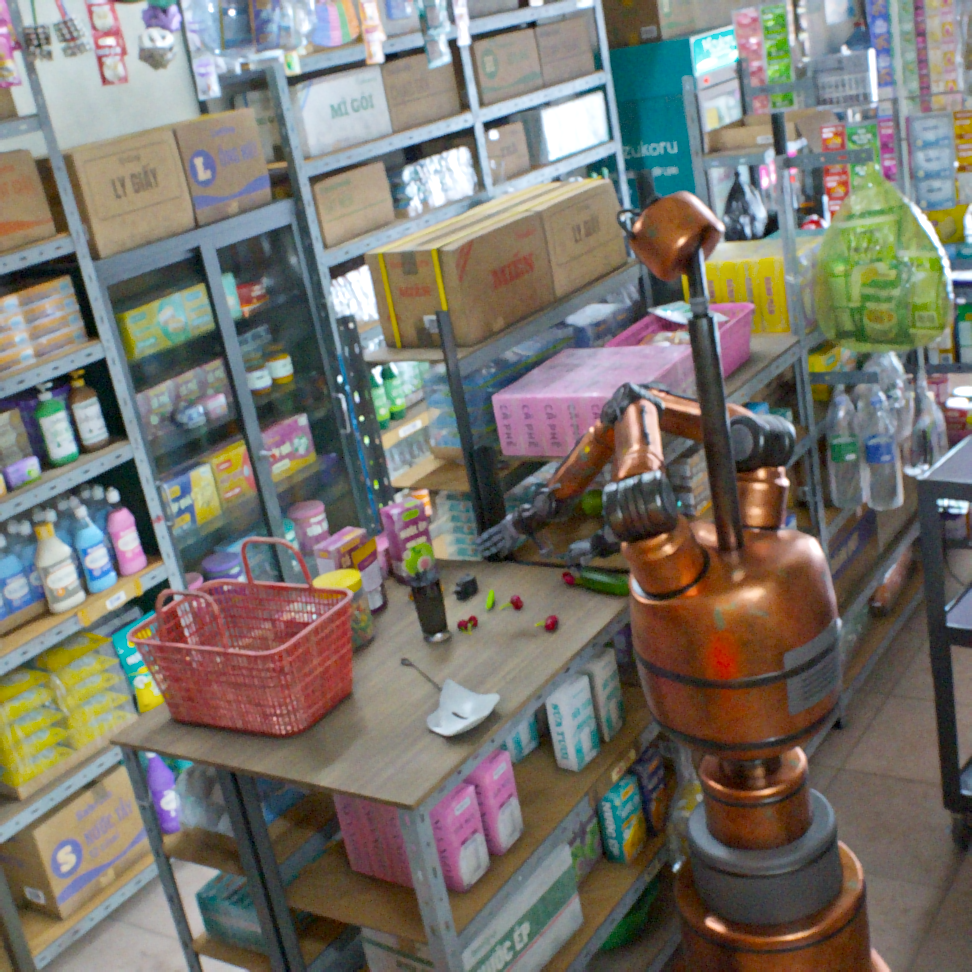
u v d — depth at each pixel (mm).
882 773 4032
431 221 5099
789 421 3933
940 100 5045
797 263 3829
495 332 3498
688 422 2799
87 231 3913
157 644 2820
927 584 3354
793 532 2658
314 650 2783
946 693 3439
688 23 6560
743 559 2544
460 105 5459
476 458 3374
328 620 2951
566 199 3746
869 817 3845
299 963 2880
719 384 2484
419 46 5586
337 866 2913
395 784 2542
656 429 2649
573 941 3047
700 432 2770
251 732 2828
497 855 2844
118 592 3965
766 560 2523
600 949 3358
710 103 6838
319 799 3102
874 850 3704
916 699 4378
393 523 3349
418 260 3403
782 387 4285
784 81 5329
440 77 5153
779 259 3898
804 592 2507
